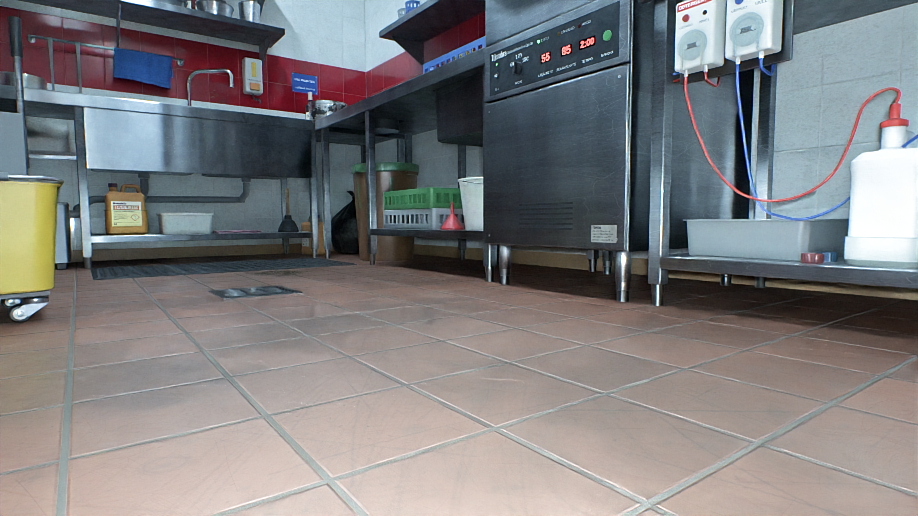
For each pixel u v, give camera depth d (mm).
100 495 456
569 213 1604
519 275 2271
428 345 1000
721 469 497
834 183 1673
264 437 577
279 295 1692
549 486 467
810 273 1130
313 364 871
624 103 1425
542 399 694
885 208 1049
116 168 2736
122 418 635
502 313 1341
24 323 1241
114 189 2882
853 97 1621
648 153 1483
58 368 855
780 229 1244
